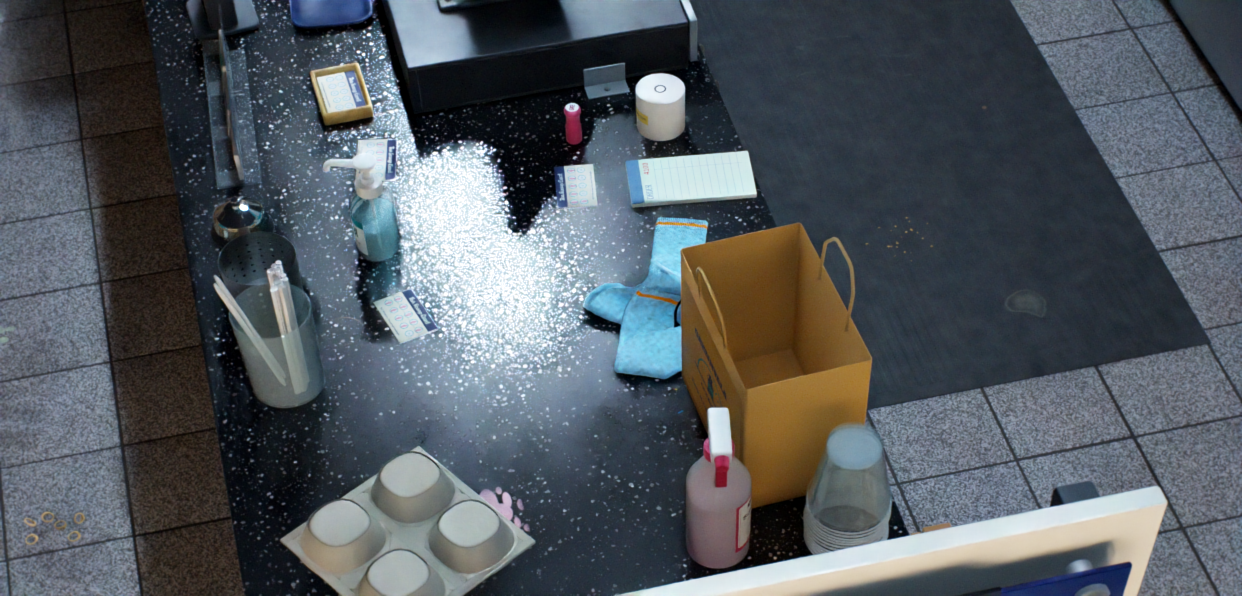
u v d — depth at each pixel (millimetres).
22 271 3965
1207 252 3924
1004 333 3803
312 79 3145
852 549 1517
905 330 3812
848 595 1539
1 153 4178
